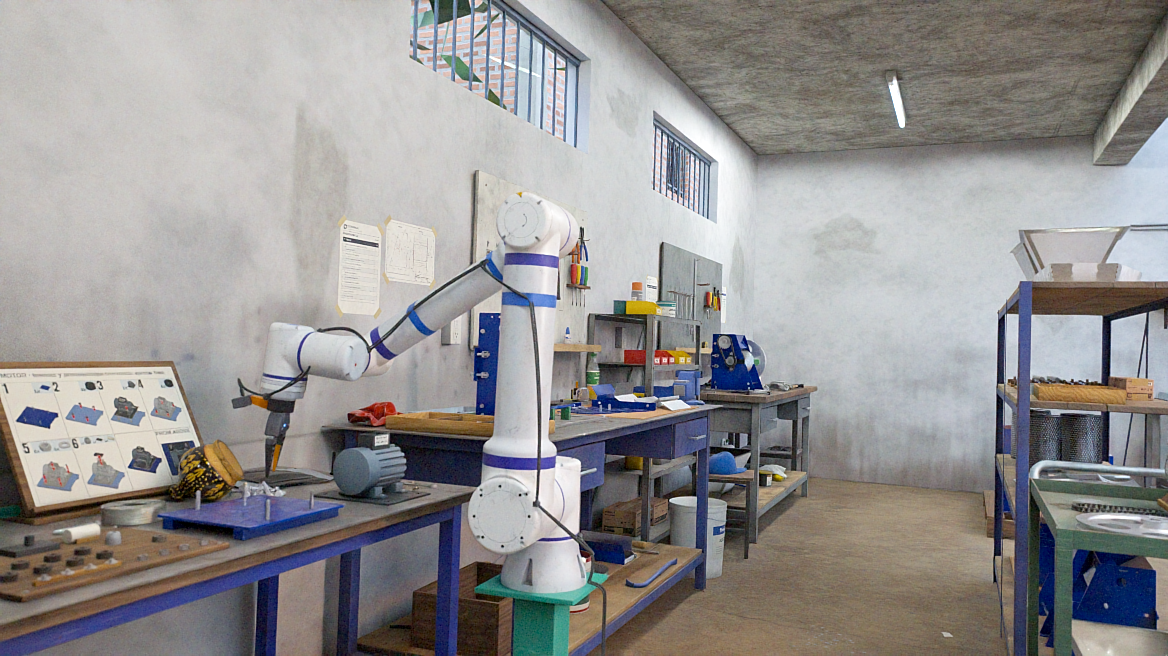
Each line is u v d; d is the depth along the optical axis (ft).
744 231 25.612
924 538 18.008
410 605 10.330
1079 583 10.000
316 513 5.674
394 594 10.032
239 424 7.830
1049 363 23.695
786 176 26.659
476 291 6.617
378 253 9.622
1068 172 23.670
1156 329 22.762
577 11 14.387
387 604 9.914
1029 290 9.063
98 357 6.552
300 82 8.459
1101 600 9.177
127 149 6.744
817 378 26.094
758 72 18.961
